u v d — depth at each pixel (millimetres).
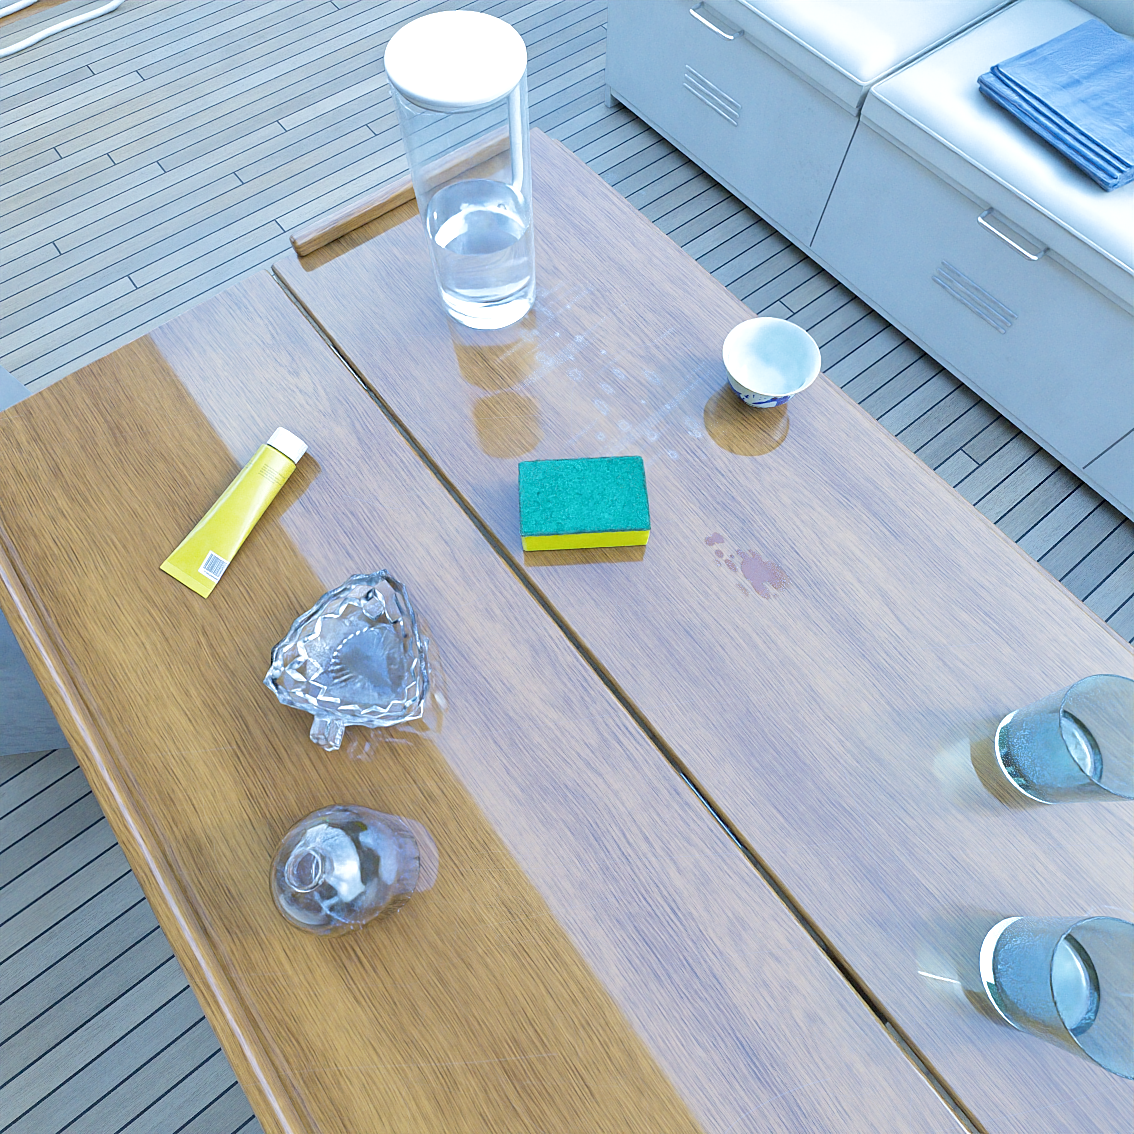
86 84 1970
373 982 504
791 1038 488
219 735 571
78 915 1159
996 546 634
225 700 582
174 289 1681
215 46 2038
